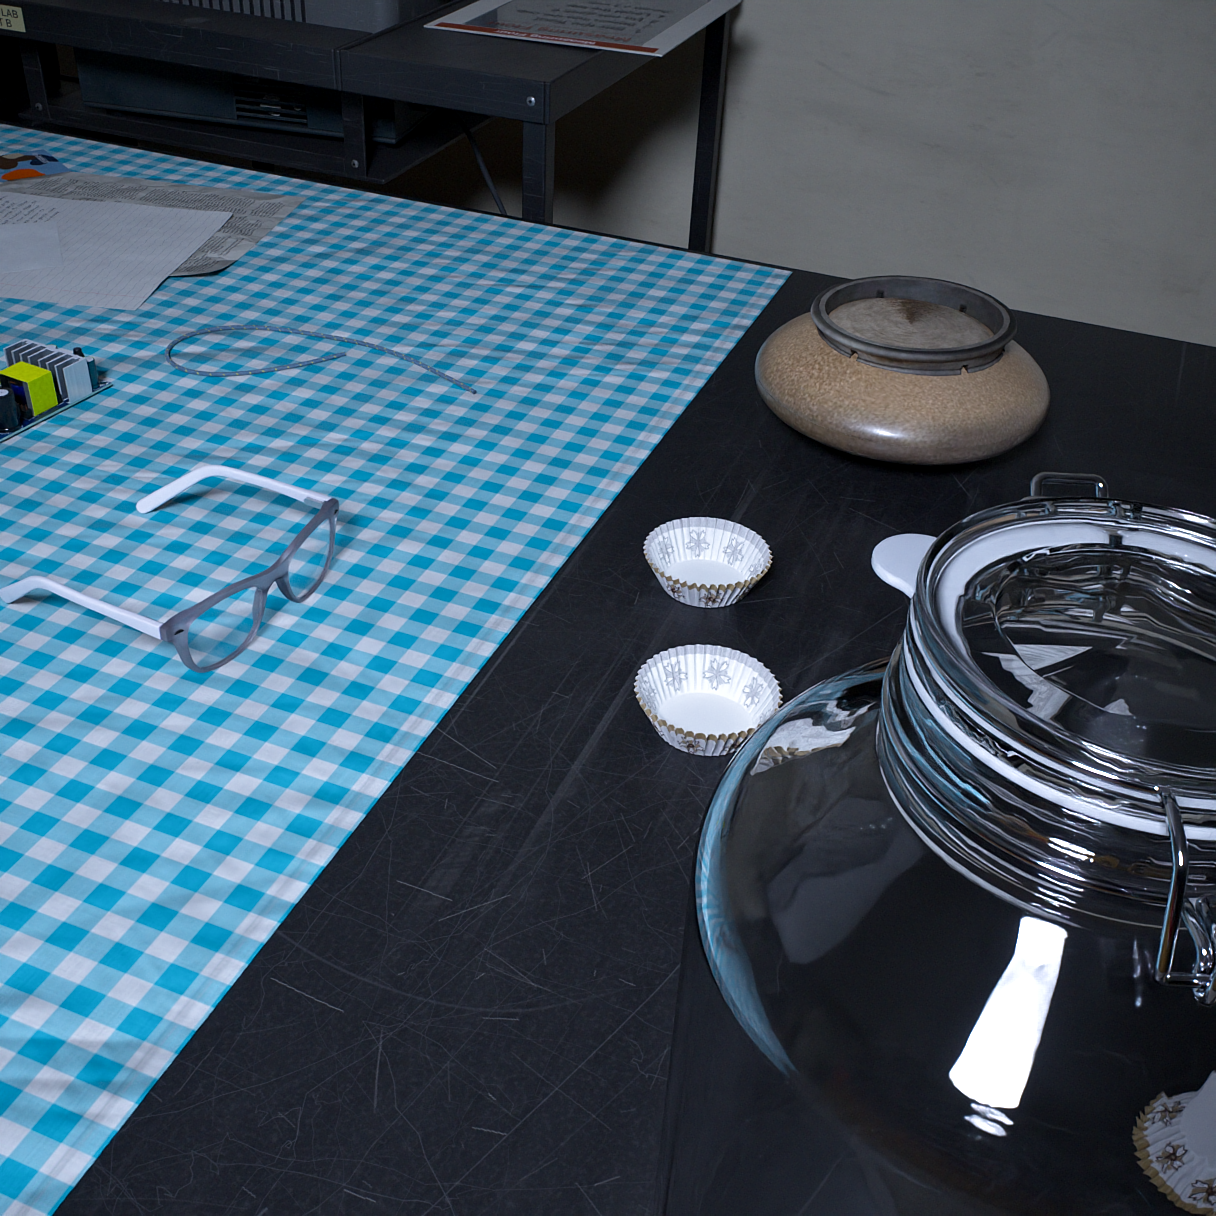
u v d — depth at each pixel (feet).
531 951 1.879
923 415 2.825
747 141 6.262
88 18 4.659
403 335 3.457
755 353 3.465
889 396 2.846
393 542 2.685
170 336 3.395
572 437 3.062
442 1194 1.584
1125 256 5.910
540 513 2.796
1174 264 5.852
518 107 4.246
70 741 2.180
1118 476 3.028
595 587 2.594
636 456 3.004
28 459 2.884
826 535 2.779
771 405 2.995
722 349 3.469
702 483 2.927
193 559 2.609
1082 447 3.131
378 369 3.296
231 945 1.862
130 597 2.501
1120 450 3.127
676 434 3.100
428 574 2.601
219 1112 1.658
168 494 2.691
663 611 2.541
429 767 2.170
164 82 5.128
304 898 1.939
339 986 1.818
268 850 2.007
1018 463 3.057
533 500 2.836
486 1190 1.591
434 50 4.456
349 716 2.258
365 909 1.927
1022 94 5.722
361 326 3.490
